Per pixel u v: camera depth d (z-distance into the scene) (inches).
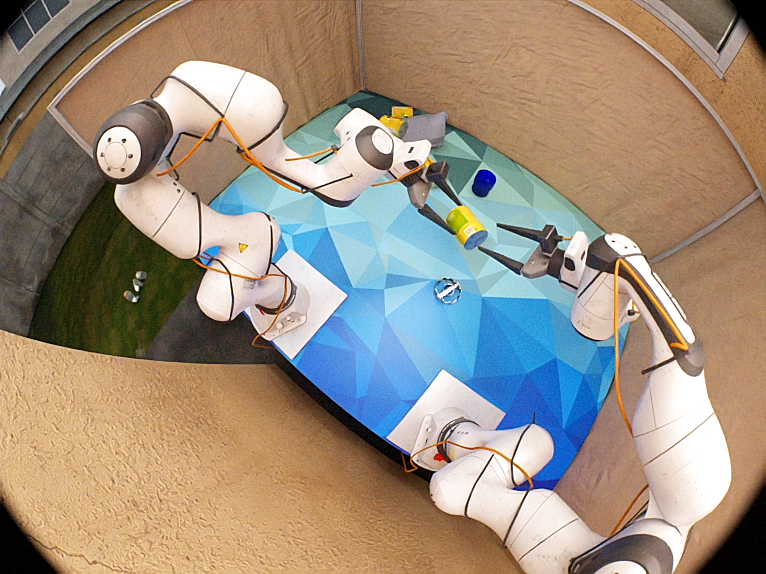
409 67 38.14
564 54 19.12
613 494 11.64
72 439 4.95
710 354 9.73
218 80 8.51
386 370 28.67
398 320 30.85
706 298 13.38
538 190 38.50
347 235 35.12
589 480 16.70
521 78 26.93
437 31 28.17
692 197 16.07
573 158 31.18
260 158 13.89
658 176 20.09
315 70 36.65
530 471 11.17
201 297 16.00
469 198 37.43
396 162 19.21
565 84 22.70
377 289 32.30
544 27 17.59
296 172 16.46
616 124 20.98
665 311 5.90
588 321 11.47
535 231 19.76
